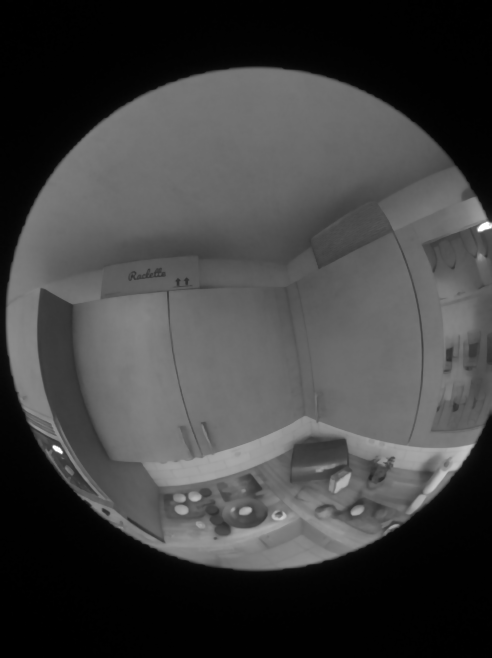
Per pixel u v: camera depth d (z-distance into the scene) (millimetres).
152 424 429
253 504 448
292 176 424
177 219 558
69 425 139
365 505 212
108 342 411
